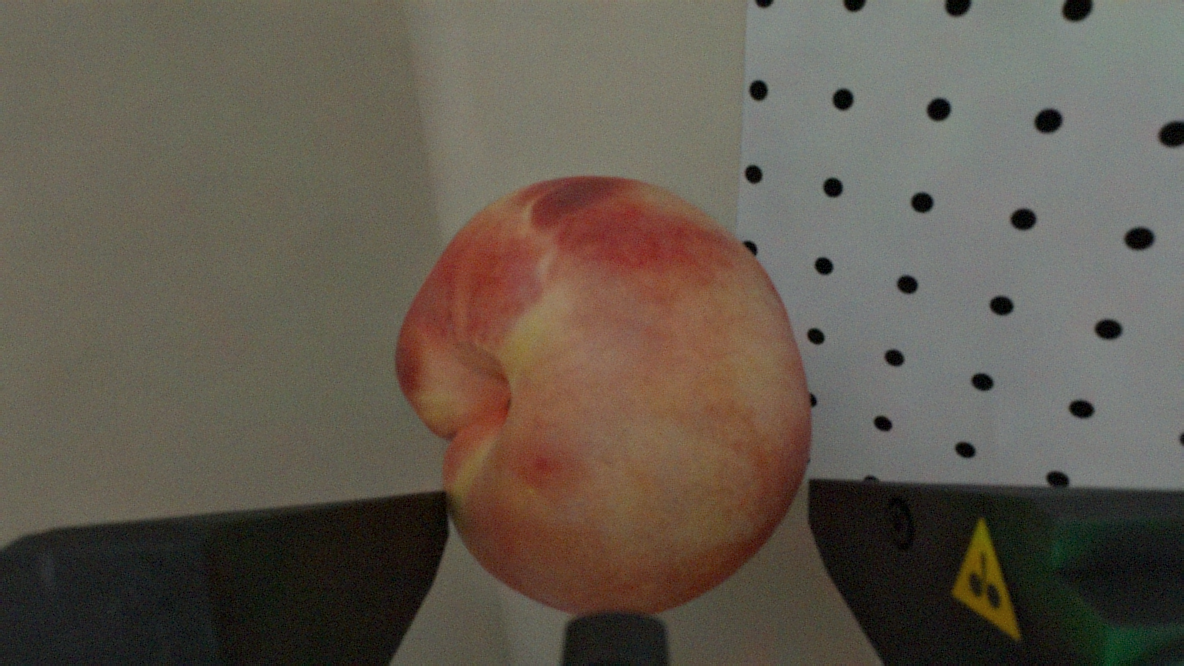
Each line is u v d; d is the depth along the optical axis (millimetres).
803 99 226
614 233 144
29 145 222
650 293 141
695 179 284
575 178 162
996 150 203
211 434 293
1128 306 201
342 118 301
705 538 137
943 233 220
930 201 218
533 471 137
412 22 314
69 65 224
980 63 196
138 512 278
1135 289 198
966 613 104
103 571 90
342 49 293
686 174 285
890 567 124
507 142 331
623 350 137
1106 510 85
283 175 288
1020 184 203
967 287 223
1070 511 85
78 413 253
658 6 262
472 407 165
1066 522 84
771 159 241
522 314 142
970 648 103
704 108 269
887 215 227
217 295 280
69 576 91
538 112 313
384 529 135
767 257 257
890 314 240
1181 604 78
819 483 154
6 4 209
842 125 223
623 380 136
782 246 252
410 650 427
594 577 139
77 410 252
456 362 159
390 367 357
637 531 134
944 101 205
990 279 218
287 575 107
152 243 256
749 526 142
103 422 260
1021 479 239
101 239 244
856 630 338
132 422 268
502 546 148
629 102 286
